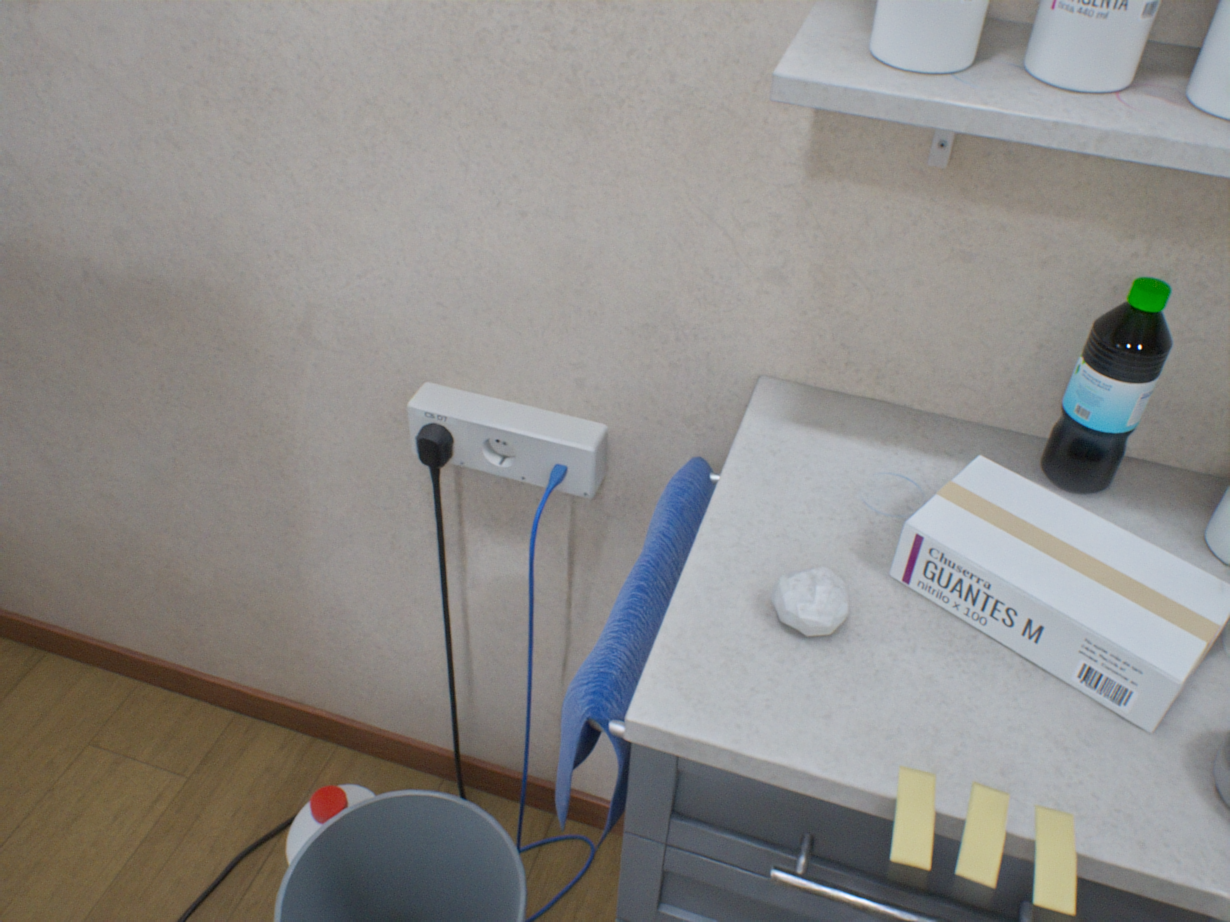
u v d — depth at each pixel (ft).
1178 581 2.666
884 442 3.354
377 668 5.382
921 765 2.456
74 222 4.178
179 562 5.362
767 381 3.574
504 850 4.386
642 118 3.196
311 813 4.851
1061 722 2.566
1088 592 2.623
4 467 5.338
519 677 5.058
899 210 3.121
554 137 3.323
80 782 5.637
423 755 5.668
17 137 4.006
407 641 5.164
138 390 4.665
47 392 4.871
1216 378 3.128
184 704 6.039
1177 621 2.562
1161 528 3.109
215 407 4.575
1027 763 2.473
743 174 3.203
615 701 2.914
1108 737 2.539
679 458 3.944
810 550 2.973
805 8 2.867
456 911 4.942
